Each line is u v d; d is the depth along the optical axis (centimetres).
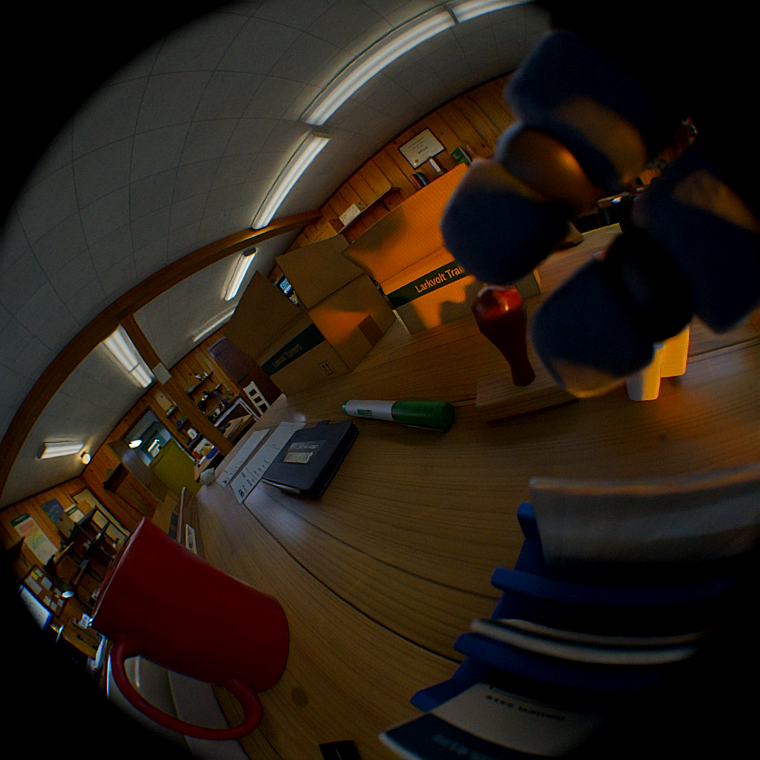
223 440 157.3
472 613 5.8
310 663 5.9
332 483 18.1
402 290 30.9
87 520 111.7
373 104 93.3
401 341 36.4
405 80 70.2
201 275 195.5
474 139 132.0
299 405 43.4
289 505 18.8
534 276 20.4
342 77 52.6
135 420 282.6
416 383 23.0
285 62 28.8
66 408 87.7
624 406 7.6
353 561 10.9
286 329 39.3
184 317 244.0
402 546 10.2
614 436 7.2
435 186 16.8
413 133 149.5
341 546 12.2
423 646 5.5
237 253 220.0
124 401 233.7
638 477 5.1
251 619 7.0
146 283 115.9
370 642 6.4
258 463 31.7
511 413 12.0
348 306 41.2
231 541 18.8
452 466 12.7
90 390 123.6
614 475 6.1
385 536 11.3
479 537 8.4
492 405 12.1
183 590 5.3
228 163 84.7
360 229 261.3
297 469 20.0
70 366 68.7
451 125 128.9
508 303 8.8
